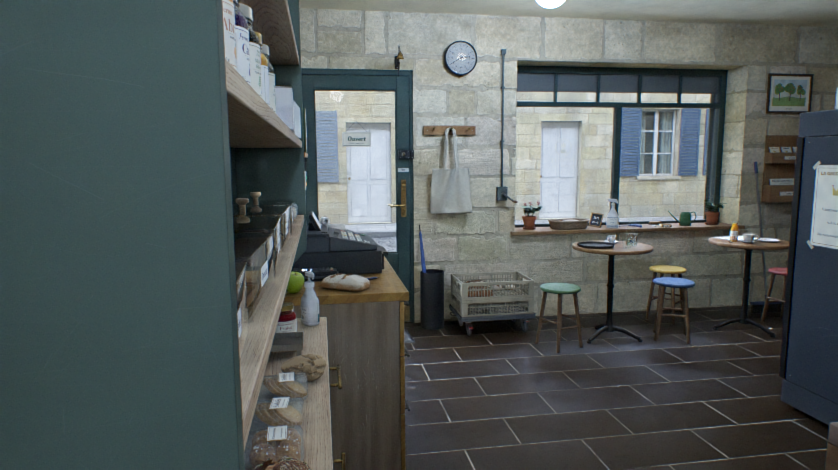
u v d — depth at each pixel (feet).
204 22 0.937
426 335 15.250
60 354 0.965
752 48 17.089
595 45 16.299
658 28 16.538
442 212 15.949
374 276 8.326
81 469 0.995
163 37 0.930
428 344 14.504
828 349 9.721
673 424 10.045
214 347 1.006
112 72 0.924
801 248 10.211
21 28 0.895
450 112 15.865
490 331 15.568
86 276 0.957
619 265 17.284
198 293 0.990
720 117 18.163
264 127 2.335
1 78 0.899
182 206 0.967
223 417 1.024
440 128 15.802
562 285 14.289
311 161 15.434
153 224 0.963
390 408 7.481
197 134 0.957
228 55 1.471
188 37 0.936
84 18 0.907
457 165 15.837
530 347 14.219
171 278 0.979
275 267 3.004
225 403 1.022
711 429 9.851
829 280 9.665
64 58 0.910
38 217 0.933
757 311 17.048
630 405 10.830
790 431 9.759
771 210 17.888
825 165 9.675
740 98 17.487
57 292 0.952
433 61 15.603
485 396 11.290
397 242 16.121
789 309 10.519
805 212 10.106
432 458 8.953
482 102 15.974
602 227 17.350
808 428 9.863
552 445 9.335
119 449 1.001
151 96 0.938
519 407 10.777
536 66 16.986
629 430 9.843
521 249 16.704
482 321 16.539
